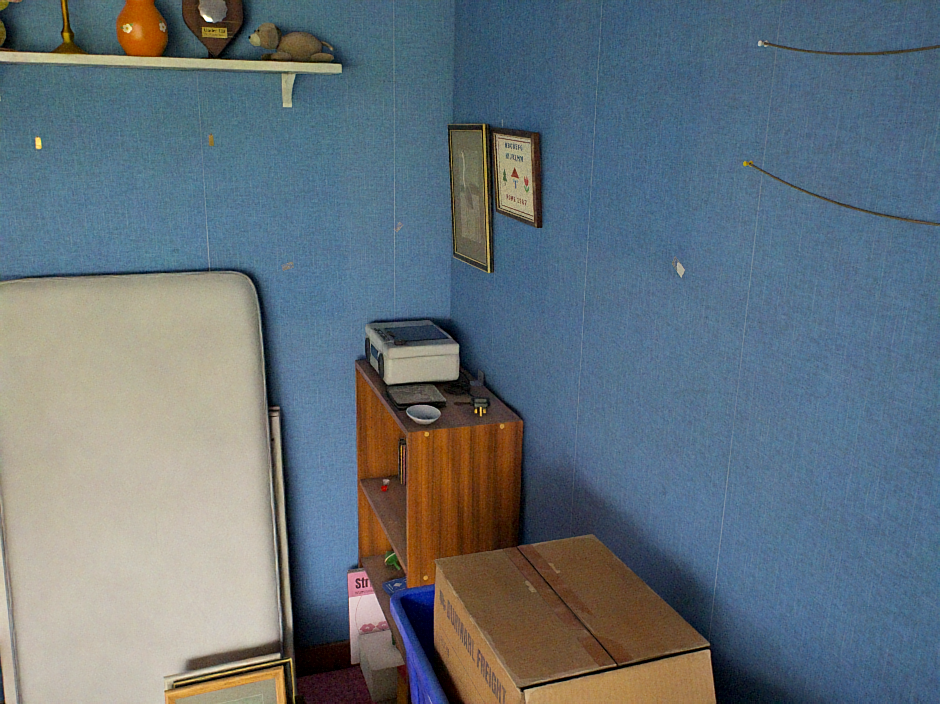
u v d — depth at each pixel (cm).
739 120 126.1
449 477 208.1
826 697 117.3
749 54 122.9
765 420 125.4
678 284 144.6
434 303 264.9
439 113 249.4
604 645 118.9
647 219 152.5
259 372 239.9
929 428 97.8
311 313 253.3
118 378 226.9
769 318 122.9
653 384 154.6
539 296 200.5
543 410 203.1
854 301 107.2
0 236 221.3
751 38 122.2
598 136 167.5
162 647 235.7
